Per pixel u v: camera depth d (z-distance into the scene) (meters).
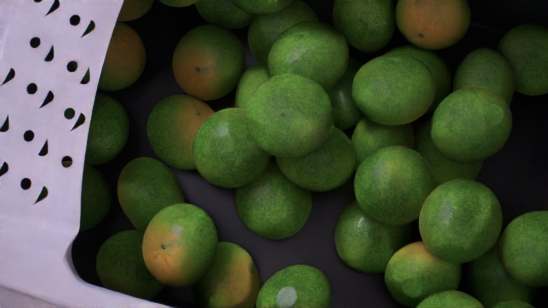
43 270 0.603
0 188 0.642
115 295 0.602
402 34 0.781
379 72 0.717
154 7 0.839
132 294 0.743
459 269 0.732
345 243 0.761
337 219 0.812
